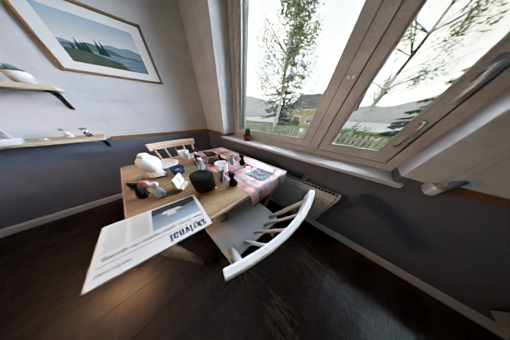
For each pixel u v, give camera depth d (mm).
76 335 499
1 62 560
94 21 647
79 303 580
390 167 594
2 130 650
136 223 360
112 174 1093
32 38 575
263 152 992
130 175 630
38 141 662
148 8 740
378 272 729
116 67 778
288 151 853
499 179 345
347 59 512
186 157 822
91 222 987
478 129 329
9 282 641
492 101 351
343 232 845
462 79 376
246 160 868
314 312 575
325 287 659
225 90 1015
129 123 977
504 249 403
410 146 514
